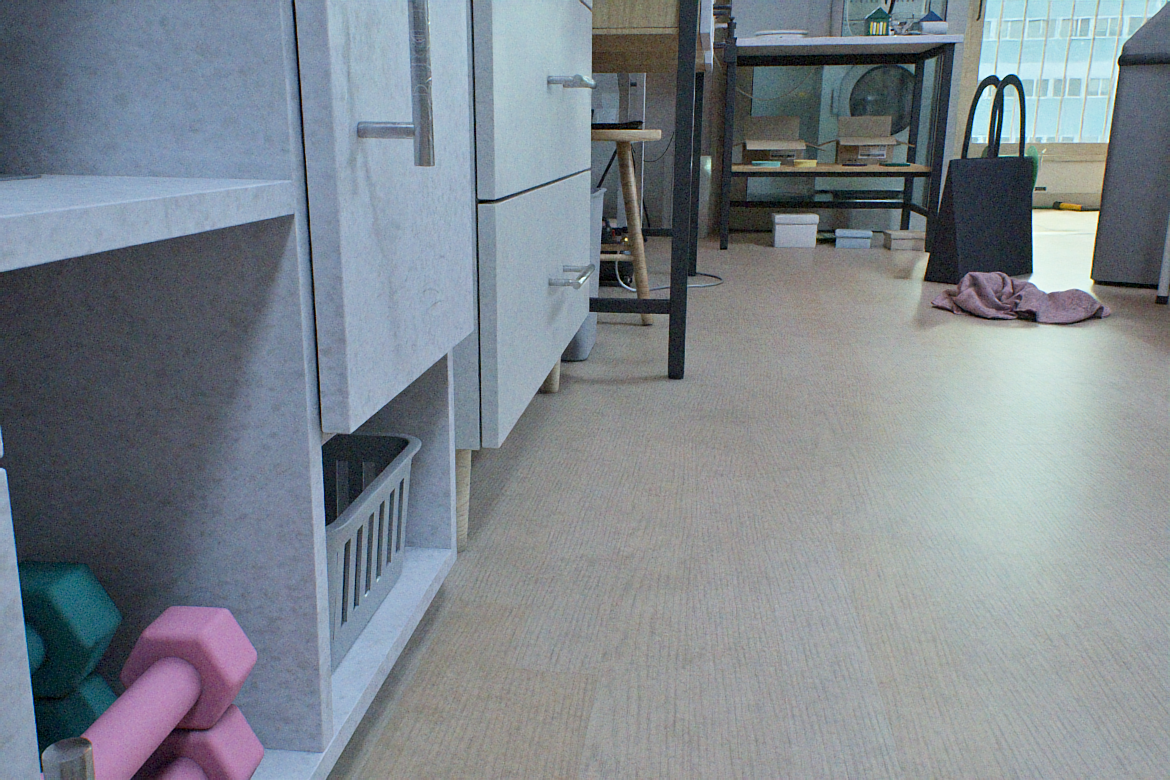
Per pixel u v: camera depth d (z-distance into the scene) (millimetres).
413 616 824
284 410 592
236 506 611
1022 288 2553
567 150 1432
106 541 628
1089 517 1219
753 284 2976
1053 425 1587
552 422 1581
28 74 566
